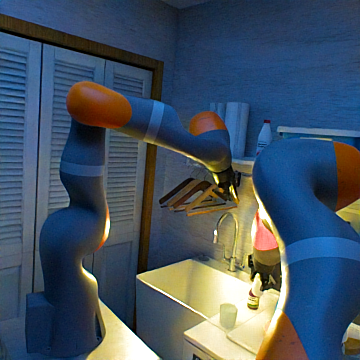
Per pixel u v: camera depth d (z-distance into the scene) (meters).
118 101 0.949
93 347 1.066
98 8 1.808
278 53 1.739
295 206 0.563
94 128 1.047
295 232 0.544
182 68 2.217
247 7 1.861
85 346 1.046
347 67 1.508
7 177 1.629
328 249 0.499
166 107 1.028
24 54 1.597
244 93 1.888
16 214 1.686
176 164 2.277
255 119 1.843
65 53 1.735
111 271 2.168
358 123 1.482
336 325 0.436
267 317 1.298
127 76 2.038
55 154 1.781
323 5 1.575
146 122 0.998
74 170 0.990
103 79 1.917
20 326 1.150
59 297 1.028
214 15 2.022
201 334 1.182
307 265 0.498
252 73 1.849
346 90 1.513
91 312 1.078
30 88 1.635
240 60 1.901
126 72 2.023
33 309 1.022
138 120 0.988
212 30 2.035
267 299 1.487
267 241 0.972
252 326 1.226
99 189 1.050
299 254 0.519
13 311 1.743
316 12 1.598
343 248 0.498
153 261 2.403
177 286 1.976
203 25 2.084
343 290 0.462
